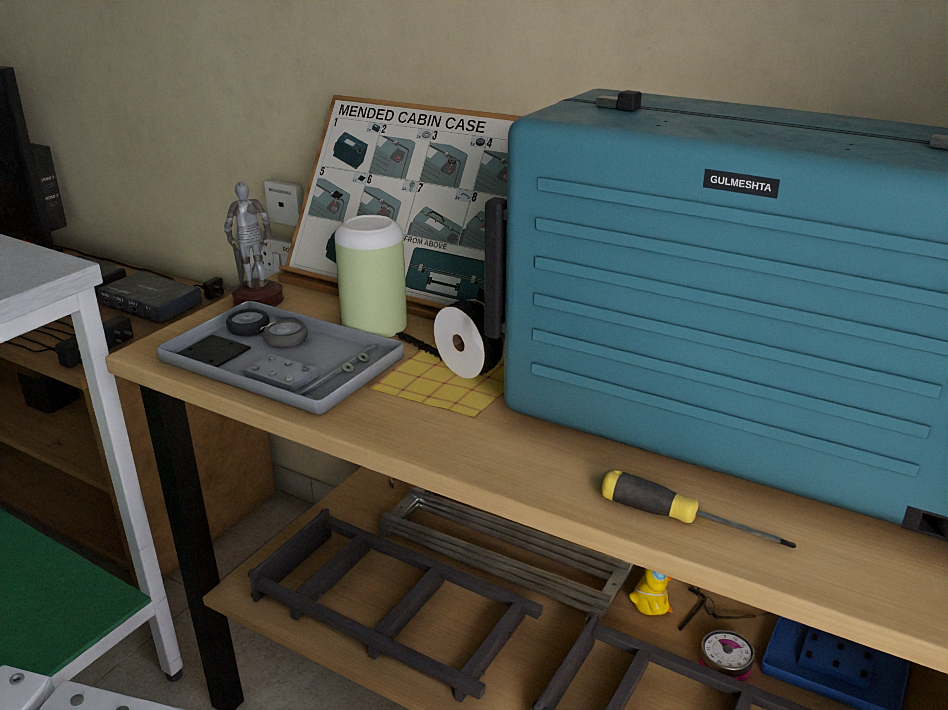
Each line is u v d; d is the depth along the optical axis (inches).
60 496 79.84
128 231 81.76
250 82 66.08
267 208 69.60
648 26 48.87
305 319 50.60
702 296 33.48
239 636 68.43
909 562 32.39
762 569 32.20
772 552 33.05
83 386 62.23
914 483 32.19
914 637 29.00
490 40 54.31
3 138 76.15
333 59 61.17
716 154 31.16
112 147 77.89
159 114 72.85
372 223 48.37
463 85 56.66
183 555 54.83
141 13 69.06
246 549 77.88
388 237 47.31
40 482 81.81
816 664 49.66
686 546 33.43
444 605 55.21
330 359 47.24
